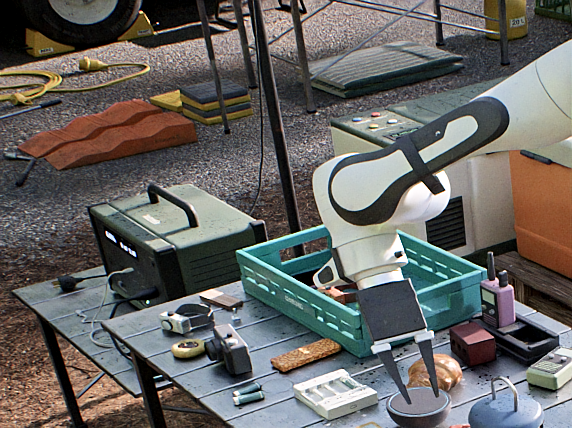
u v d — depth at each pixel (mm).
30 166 5211
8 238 4601
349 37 6698
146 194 3062
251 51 6568
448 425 2082
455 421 2092
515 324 2296
